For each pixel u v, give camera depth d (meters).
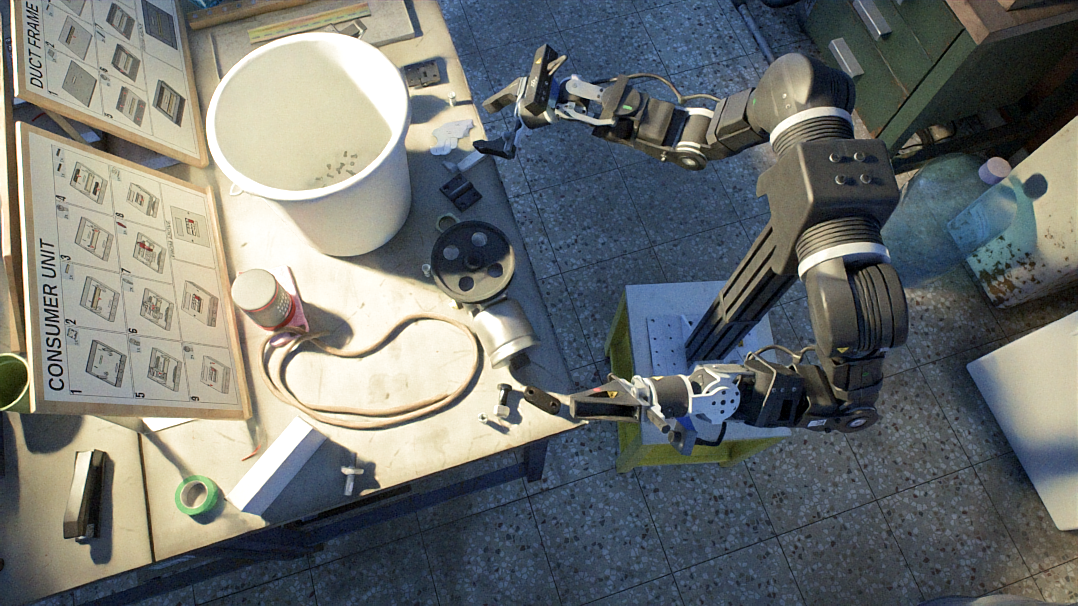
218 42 1.404
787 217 0.868
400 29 1.418
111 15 1.256
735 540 1.830
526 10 2.505
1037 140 2.150
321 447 1.106
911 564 1.809
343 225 1.095
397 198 1.144
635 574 1.799
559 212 2.196
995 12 1.422
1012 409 1.835
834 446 1.923
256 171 1.126
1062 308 2.079
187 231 1.182
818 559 1.813
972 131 2.317
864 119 1.928
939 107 1.846
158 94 1.270
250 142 1.111
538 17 2.493
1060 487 1.751
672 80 2.390
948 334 2.047
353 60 1.090
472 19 2.488
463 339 1.174
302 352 1.165
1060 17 1.436
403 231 1.250
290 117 1.175
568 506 1.862
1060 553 1.819
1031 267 1.888
